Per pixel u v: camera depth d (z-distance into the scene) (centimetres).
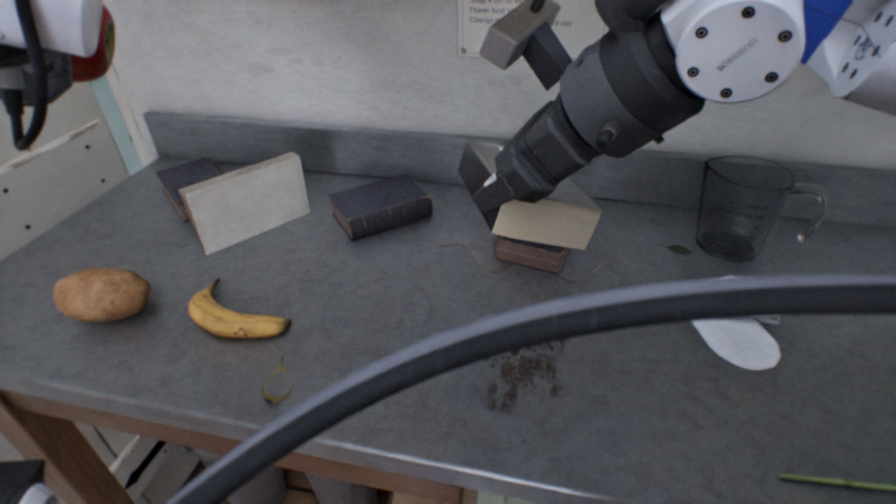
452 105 85.8
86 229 82.5
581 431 51.3
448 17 77.6
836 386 55.2
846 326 62.5
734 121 77.3
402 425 52.1
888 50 28.6
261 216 79.4
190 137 99.3
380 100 88.1
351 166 95.0
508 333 10.3
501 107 84.1
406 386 10.4
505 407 53.7
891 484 46.2
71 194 93.2
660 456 48.9
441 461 48.9
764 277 10.0
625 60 34.6
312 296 68.4
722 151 80.4
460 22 77.5
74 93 93.5
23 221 85.3
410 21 79.2
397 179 86.6
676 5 32.4
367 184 85.3
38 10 20.2
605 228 80.6
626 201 87.2
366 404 10.3
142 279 65.4
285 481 121.3
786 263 72.7
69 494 86.1
